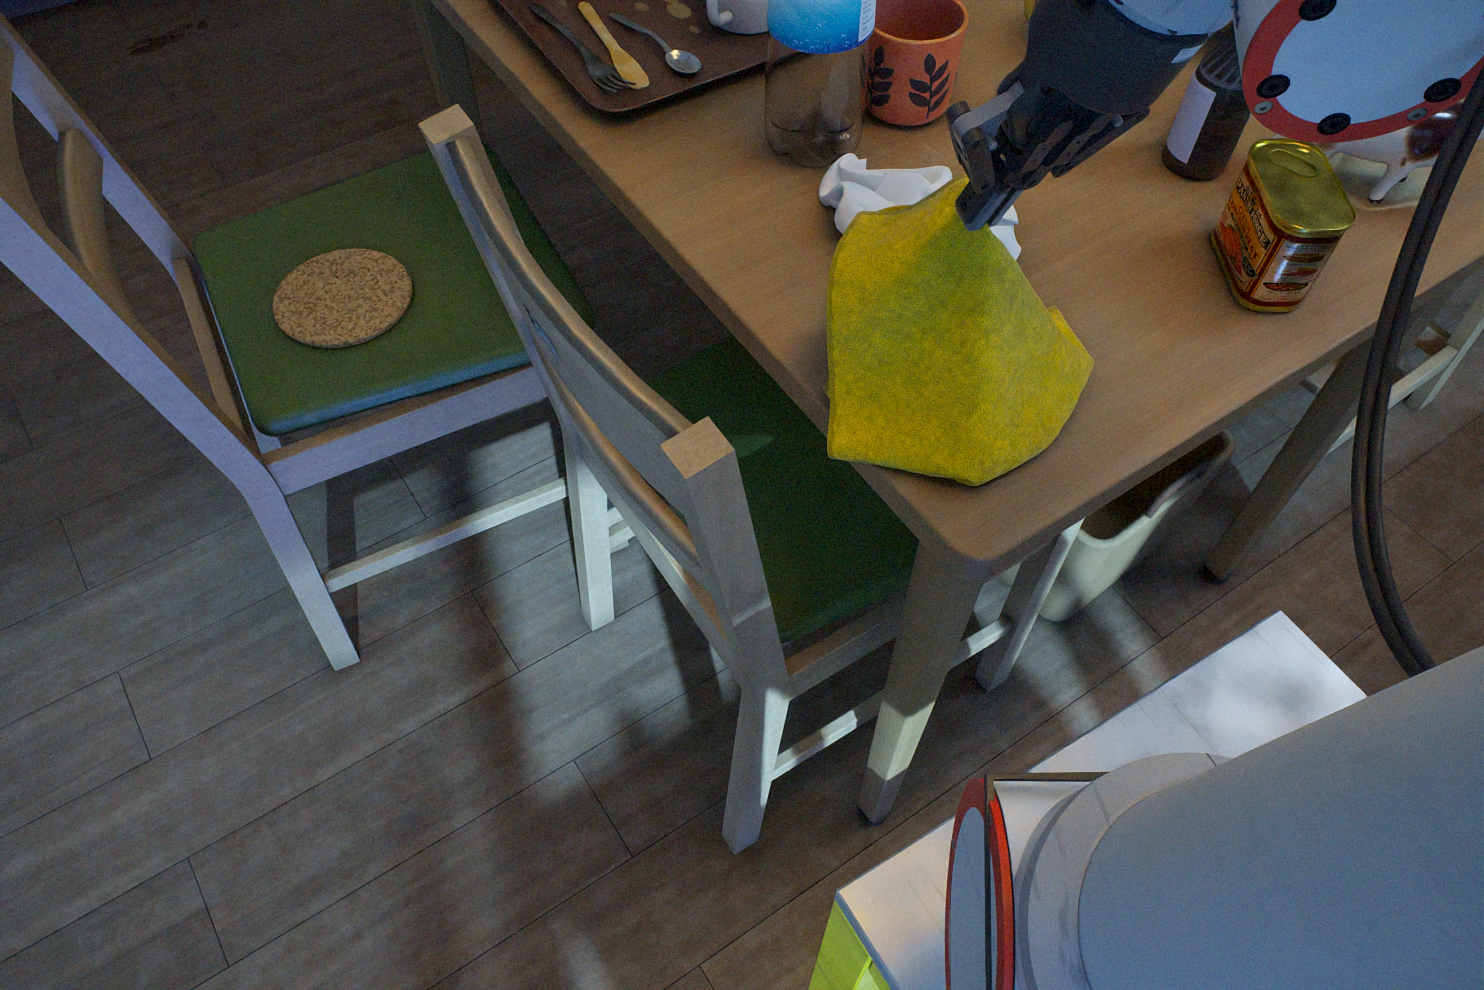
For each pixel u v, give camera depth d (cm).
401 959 120.9
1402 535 155.8
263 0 231.3
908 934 53.7
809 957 121.7
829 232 84.6
